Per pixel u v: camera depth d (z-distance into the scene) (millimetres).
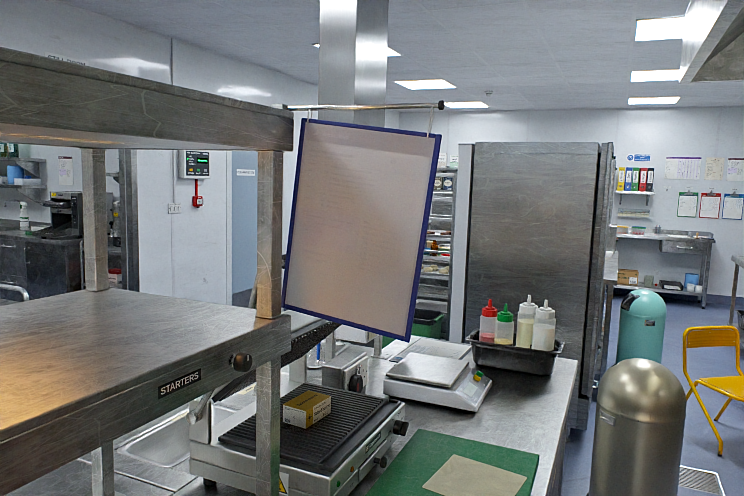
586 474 3015
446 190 8609
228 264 5332
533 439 1442
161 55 4375
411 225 838
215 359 756
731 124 7258
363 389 1642
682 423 2474
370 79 2250
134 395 630
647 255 7815
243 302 5731
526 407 1645
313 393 1289
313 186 900
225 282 5323
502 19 3672
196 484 1187
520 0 3275
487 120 8519
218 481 1144
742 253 7354
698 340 3562
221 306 966
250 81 5431
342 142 871
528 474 1216
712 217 7440
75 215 5183
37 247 5183
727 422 3738
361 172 863
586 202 3166
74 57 3692
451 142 8780
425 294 4085
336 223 890
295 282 932
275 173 869
